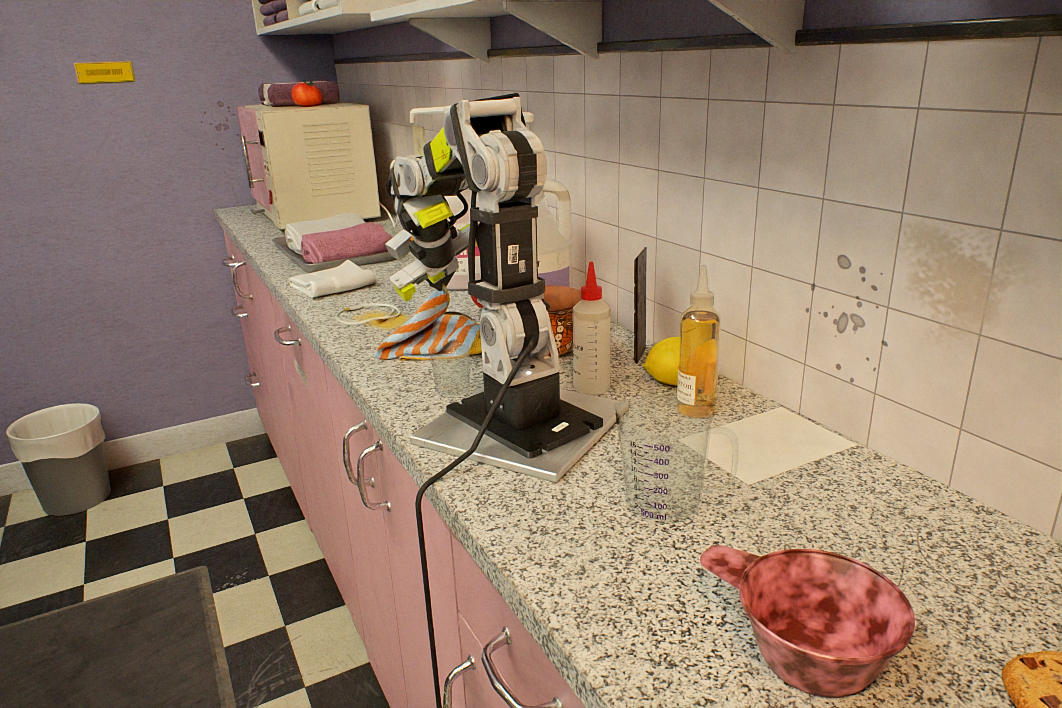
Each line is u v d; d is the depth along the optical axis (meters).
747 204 1.008
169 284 2.645
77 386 2.607
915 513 0.780
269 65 2.578
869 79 0.809
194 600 2.036
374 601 1.476
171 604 2.023
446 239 1.107
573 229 1.427
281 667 1.808
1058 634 0.615
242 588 2.087
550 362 0.958
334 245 1.785
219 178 2.614
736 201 1.025
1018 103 0.681
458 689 1.031
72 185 2.414
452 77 1.781
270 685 1.756
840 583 0.626
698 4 1.025
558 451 0.903
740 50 0.963
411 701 1.348
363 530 1.424
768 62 0.927
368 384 1.140
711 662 0.599
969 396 0.781
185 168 2.554
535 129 1.478
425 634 1.141
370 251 1.821
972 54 0.708
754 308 1.037
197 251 2.655
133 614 1.991
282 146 2.105
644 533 0.763
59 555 2.258
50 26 2.260
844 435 0.942
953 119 0.737
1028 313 0.711
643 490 0.765
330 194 2.209
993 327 0.744
